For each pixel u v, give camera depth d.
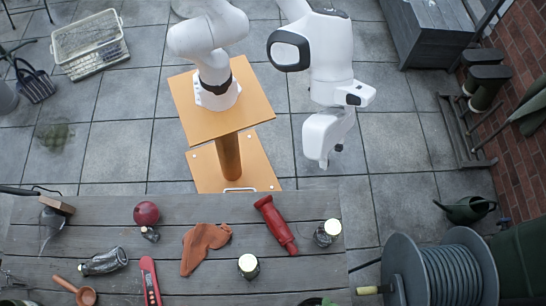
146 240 0.939
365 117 2.145
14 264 0.888
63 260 0.903
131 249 0.926
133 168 1.963
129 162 1.979
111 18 2.304
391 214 1.869
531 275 1.154
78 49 2.368
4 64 2.327
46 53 2.368
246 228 0.962
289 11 0.711
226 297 0.878
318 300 0.790
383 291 0.864
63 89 2.215
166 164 1.979
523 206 1.693
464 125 2.076
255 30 2.459
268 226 0.965
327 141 0.653
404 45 2.216
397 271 0.851
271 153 2.021
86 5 2.604
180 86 1.282
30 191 1.220
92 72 2.248
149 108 2.147
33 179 1.917
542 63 1.507
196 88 1.199
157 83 2.234
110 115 2.121
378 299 1.666
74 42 2.414
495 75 1.626
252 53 2.358
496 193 1.930
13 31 2.490
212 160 1.981
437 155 2.037
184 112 1.231
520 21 1.628
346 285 0.895
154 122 2.103
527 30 1.585
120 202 0.986
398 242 0.849
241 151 2.010
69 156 1.990
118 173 1.947
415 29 2.032
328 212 0.986
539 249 1.121
